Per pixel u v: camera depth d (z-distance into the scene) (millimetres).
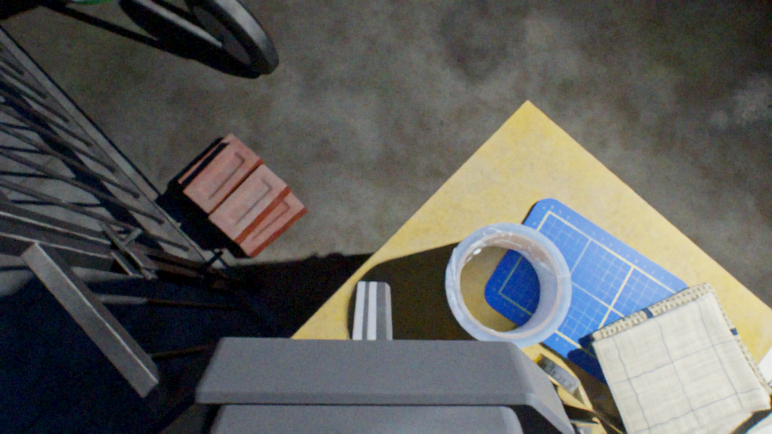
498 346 141
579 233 472
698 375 431
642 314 444
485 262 465
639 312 447
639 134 1517
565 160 494
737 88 1571
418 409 120
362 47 1555
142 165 1430
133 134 1453
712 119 1540
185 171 1431
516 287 457
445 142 1485
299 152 1459
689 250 476
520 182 486
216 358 130
